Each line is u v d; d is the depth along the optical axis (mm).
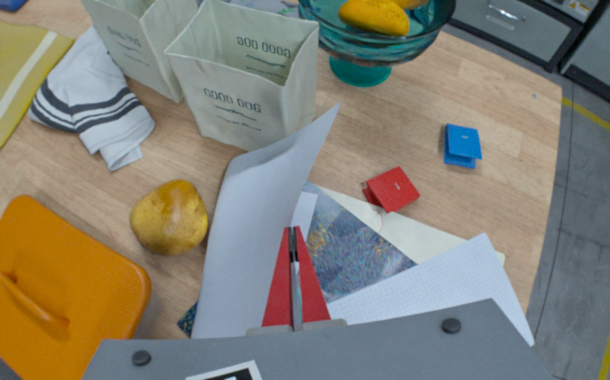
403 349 99
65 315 284
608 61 1336
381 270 392
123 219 415
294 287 219
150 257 398
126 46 425
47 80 478
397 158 448
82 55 493
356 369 94
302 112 421
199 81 353
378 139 458
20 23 570
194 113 413
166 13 376
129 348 107
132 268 304
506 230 411
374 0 349
